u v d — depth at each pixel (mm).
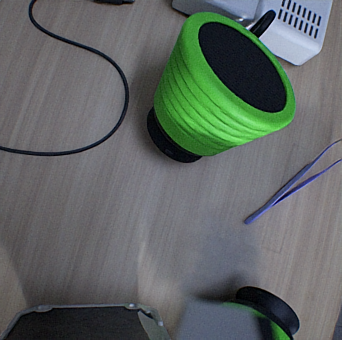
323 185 283
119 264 243
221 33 192
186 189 258
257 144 273
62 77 246
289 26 244
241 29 207
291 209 275
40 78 242
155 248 249
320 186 282
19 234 230
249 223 255
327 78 294
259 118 167
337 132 291
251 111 166
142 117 255
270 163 274
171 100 188
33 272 230
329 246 279
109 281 240
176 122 195
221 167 265
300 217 276
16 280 227
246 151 271
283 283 268
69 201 239
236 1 241
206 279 255
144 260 247
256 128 171
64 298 232
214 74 163
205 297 254
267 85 193
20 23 242
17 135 235
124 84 253
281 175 275
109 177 247
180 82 175
